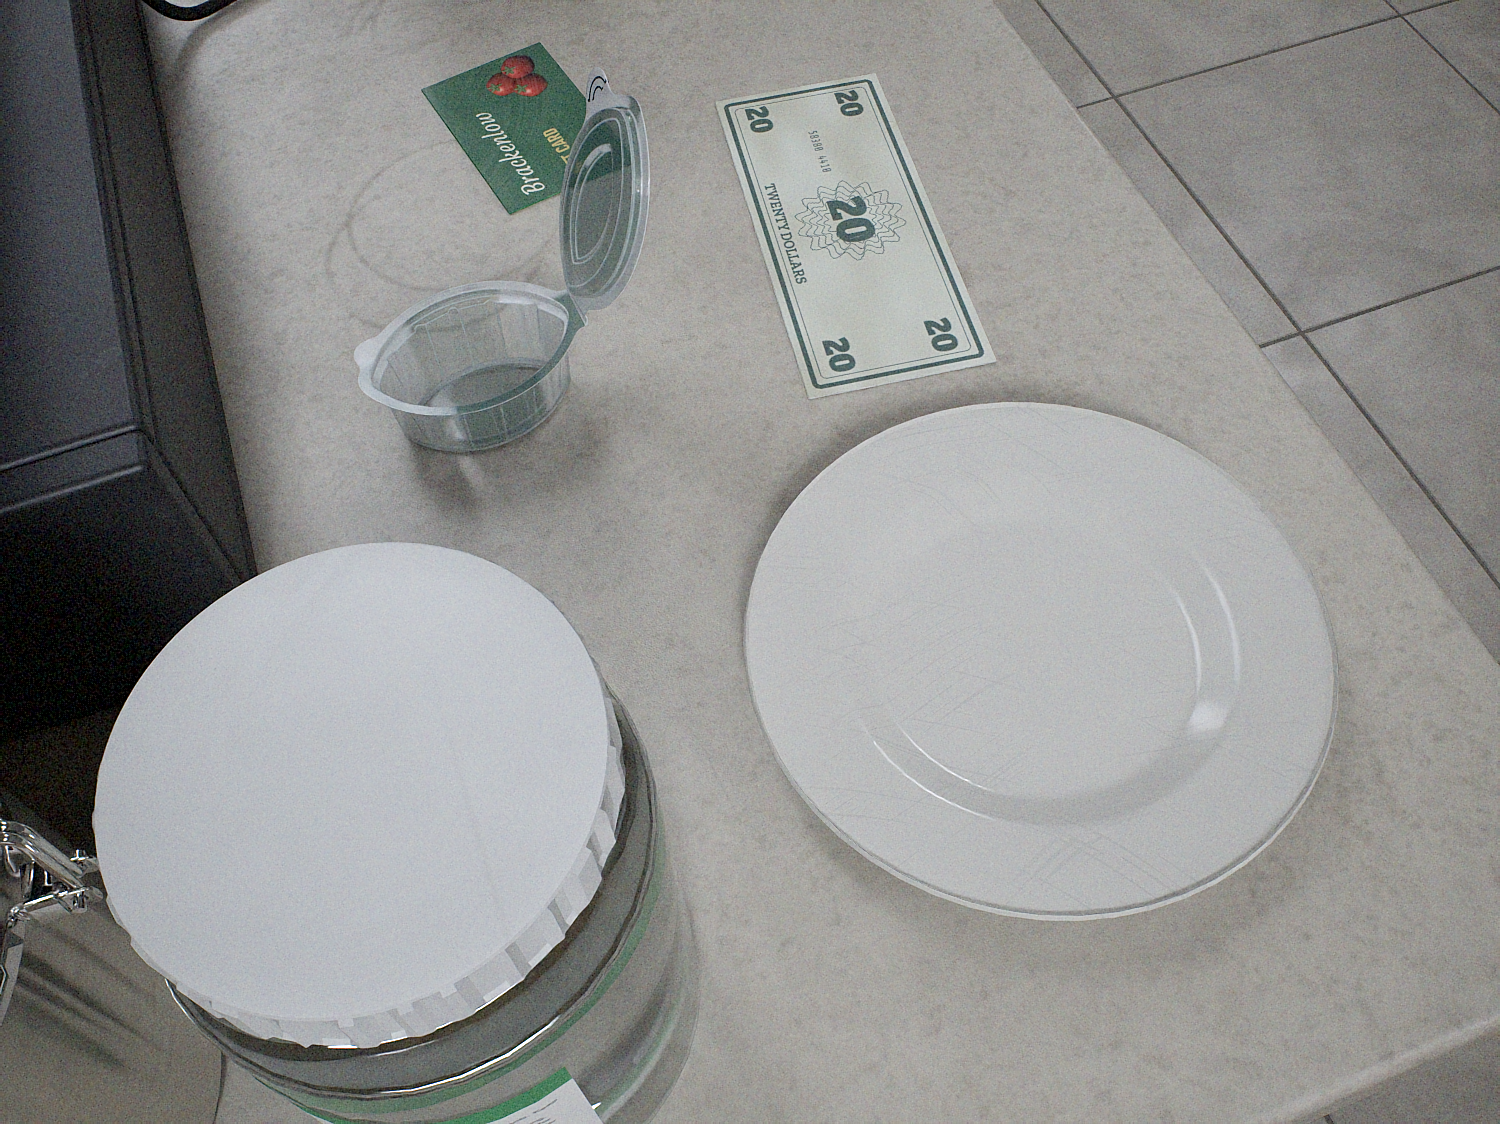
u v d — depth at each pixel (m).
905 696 0.402
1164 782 0.380
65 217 0.392
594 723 0.243
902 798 0.378
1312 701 0.386
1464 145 1.807
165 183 0.509
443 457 0.466
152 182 0.482
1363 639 0.415
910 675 0.405
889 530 0.426
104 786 0.240
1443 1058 0.367
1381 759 0.394
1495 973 0.360
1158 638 0.408
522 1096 0.265
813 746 0.386
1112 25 1.964
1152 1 1.990
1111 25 1.965
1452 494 1.515
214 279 0.516
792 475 0.456
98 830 0.236
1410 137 1.819
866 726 0.391
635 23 0.585
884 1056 0.356
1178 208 1.765
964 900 0.358
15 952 0.262
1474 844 0.379
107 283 0.377
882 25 0.578
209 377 0.473
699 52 0.573
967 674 0.405
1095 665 0.404
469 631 0.254
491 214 0.527
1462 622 0.417
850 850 0.387
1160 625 0.411
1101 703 0.398
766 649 0.402
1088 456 0.435
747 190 0.527
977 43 0.569
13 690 0.393
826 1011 0.363
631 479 0.458
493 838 0.232
